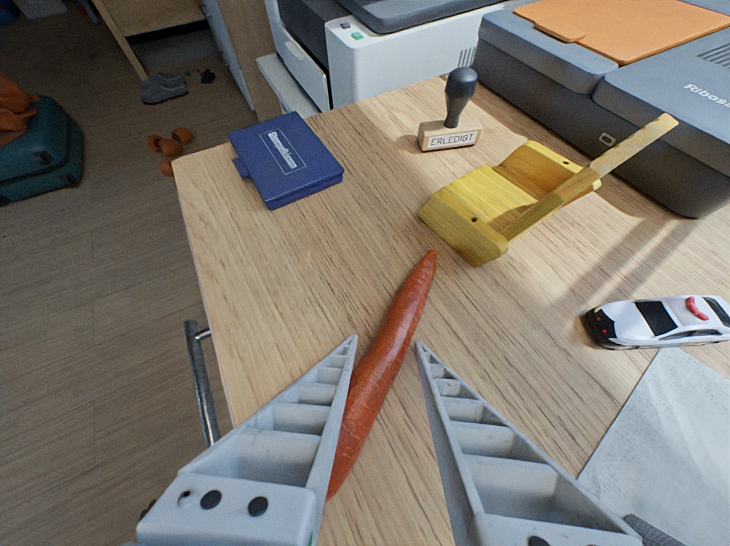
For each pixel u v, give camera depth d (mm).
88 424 865
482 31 312
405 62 380
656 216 232
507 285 207
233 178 279
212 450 79
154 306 1058
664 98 216
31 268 1173
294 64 542
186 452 815
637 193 245
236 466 88
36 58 2168
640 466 150
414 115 318
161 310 1048
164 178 1418
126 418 868
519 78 295
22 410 895
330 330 196
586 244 221
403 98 336
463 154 281
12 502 777
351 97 394
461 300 202
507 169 256
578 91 254
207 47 2041
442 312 198
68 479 797
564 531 62
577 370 175
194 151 1517
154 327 1015
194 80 1902
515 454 94
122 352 974
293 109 553
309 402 117
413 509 145
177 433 841
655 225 227
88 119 1717
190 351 276
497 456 96
